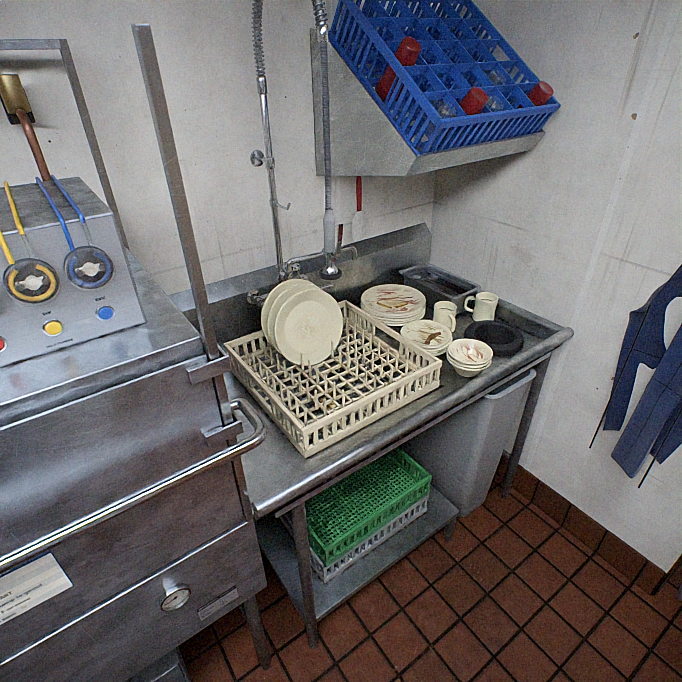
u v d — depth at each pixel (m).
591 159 1.348
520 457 2.019
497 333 1.685
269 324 1.412
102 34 1.037
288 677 1.495
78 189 0.794
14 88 0.921
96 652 0.920
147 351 0.715
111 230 0.688
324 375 1.337
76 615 0.858
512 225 1.648
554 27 1.309
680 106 1.133
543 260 1.593
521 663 1.514
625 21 1.167
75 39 1.014
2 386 0.647
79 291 0.701
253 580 1.141
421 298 1.758
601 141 1.309
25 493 0.677
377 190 1.720
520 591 1.713
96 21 1.021
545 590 1.714
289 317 1.414
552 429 1.816
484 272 1.830
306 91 1.381
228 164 1.342
